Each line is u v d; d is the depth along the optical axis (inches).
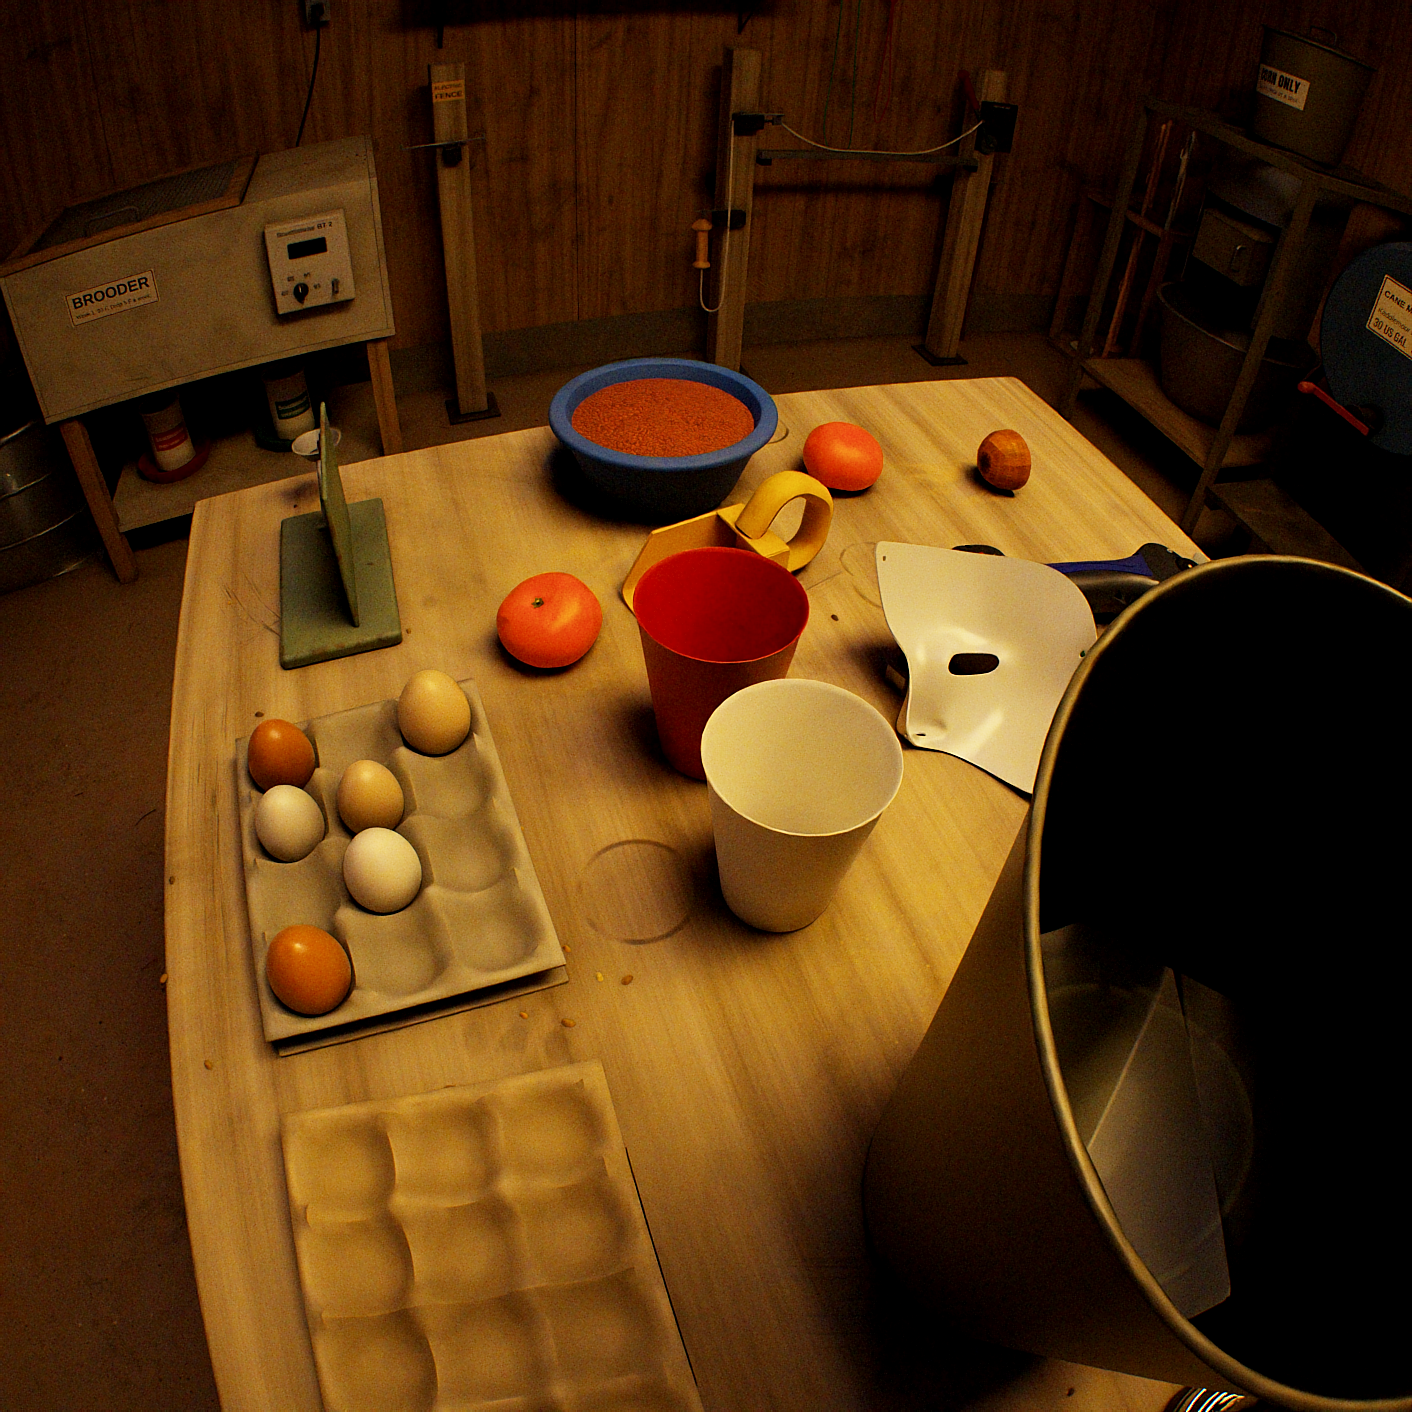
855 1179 16.18
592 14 73.29
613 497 28.75
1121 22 85.31
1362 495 83.58
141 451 81.38
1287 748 12.16
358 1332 13.08
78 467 66.55
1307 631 11.01
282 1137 15.15
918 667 23.26
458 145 72.52
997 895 9.23
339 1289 13.68
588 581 27.26
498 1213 14.79
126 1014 49.54
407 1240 14.18
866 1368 13.63
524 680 24.50
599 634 25.77
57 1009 48.98
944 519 30.24
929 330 109.24
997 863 21.18
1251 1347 7.70
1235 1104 12.74
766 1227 15.52
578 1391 12.38
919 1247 11.37
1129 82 92.47
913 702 23.50
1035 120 94.83
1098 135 98.13
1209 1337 9.06
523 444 32.27
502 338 98.71
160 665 69.83
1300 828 12.59
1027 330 120.41
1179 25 84.99
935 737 23.39
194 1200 14.83
